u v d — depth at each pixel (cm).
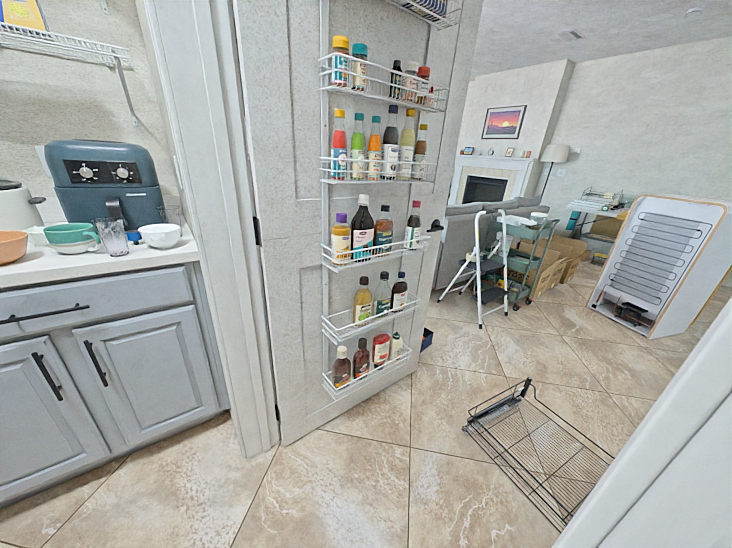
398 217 115.6
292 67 71.8
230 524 100.0
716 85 327.8
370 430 137.3
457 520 105.4
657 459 10.9
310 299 103.8
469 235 262.0
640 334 234.7
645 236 227.8
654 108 370.6
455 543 99.1
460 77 107.7
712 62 326.9
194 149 69.1
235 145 73.8
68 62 103.4
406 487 114.8
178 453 121.5
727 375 9.0
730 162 330.7
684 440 10.2
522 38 355.4
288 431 123.5
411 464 123.4
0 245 72.9
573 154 451.3
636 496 11.8
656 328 223.1
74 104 108.0
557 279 312.3
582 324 243.6
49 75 102.1
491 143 527.0
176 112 65.3
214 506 104.6
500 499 112.9
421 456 127.0
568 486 115.5
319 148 84.2
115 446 107.7
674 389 10.2
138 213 102.3
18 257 77.8
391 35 84.9
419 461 124.9
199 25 60.6
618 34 328.4
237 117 71.7
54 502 102.8
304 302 102.6
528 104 463.9
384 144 91.0
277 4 64.8
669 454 10.6
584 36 338.9
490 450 131.8
